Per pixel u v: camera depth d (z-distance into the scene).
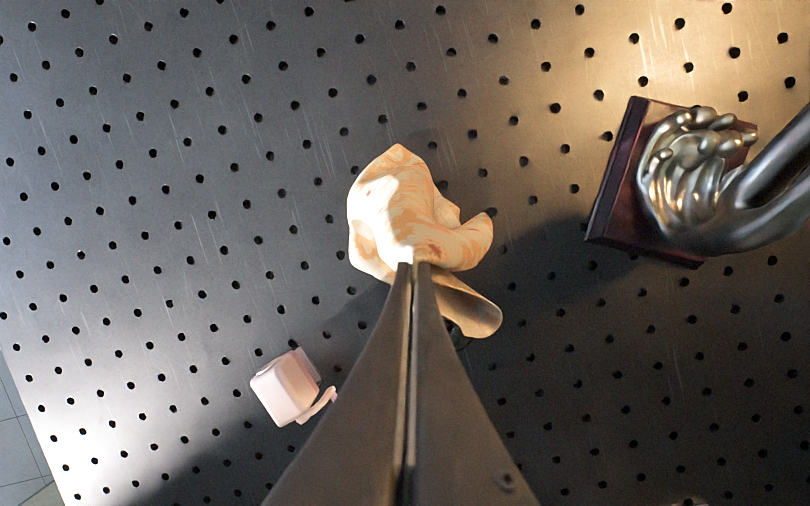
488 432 0.060
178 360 0.515
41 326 0.526
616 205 0.419
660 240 0.420
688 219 0.386
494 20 0.428
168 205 0.488
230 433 0.524
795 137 0.271
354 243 0.457
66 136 0.486
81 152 0.488
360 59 0.445
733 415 0.464
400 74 0.443
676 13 0.412
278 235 0.481
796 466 0.466
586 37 0.422
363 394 0.068
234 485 0.534
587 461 0.487
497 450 0.057
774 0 0.403
